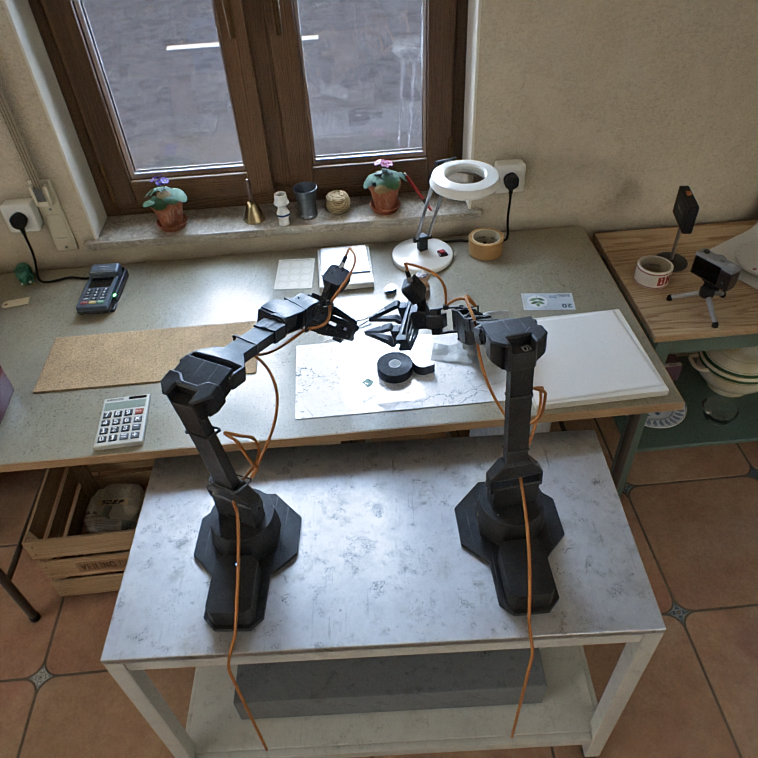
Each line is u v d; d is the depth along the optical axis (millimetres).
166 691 1810
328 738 1565
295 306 1250
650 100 1794
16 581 2074
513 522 1248
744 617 1889
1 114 1680
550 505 1360
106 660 1176
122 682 1239
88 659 1884
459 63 1814
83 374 1622
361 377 1574
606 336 1617
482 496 1294
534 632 1178
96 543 1850
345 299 1803
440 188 1506
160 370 1620
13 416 1533
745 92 1801
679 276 1863
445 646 1191
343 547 1320
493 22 1629
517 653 1589
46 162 1773
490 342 1075
